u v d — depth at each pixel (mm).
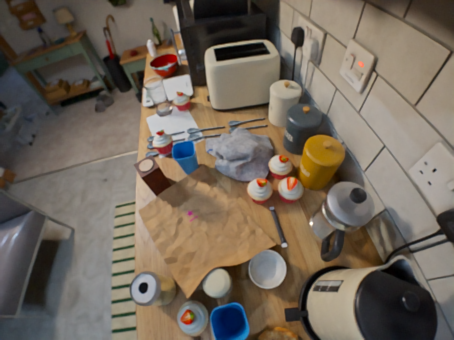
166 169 655
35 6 1668
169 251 509
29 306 1223
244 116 757
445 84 236
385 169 395
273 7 710
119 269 1345
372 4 317
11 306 922
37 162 2024
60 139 2188
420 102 283
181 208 573
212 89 703
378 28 320
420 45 255
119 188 1728
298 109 563
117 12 1964
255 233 516
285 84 609
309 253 476
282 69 794
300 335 385
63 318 1179
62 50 1879
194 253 502
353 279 278
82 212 1627
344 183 395
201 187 605
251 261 456
